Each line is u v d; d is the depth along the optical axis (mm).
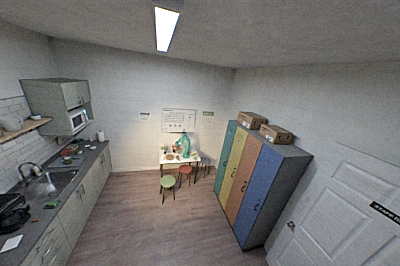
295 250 1551
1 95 1428
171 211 2495
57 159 2127
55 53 2123
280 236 1743
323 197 1300
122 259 1784
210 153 3799
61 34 1706
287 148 1549
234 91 3041
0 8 996
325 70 1384
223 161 2583
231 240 2166
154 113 2921
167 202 2659
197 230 2242
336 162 1206
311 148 1500
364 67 1121
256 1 503
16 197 1197
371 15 493
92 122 2670
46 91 1708
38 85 1664
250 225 1813
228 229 2321
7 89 1483
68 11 869
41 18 1112
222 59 1950
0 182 1423
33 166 1798
